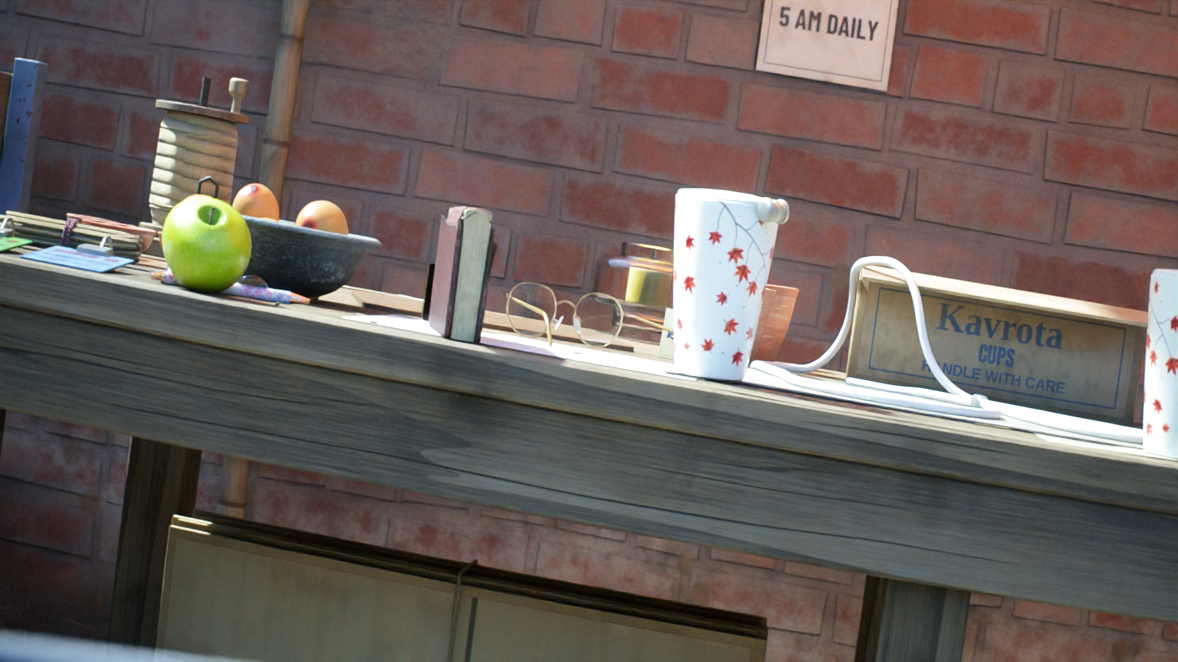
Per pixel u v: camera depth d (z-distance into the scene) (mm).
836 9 3521
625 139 3547
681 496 1765
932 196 3503
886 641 1775
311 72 3596
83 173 3625
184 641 2383
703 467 1764
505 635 2360
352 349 1780
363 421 1788
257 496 3582
